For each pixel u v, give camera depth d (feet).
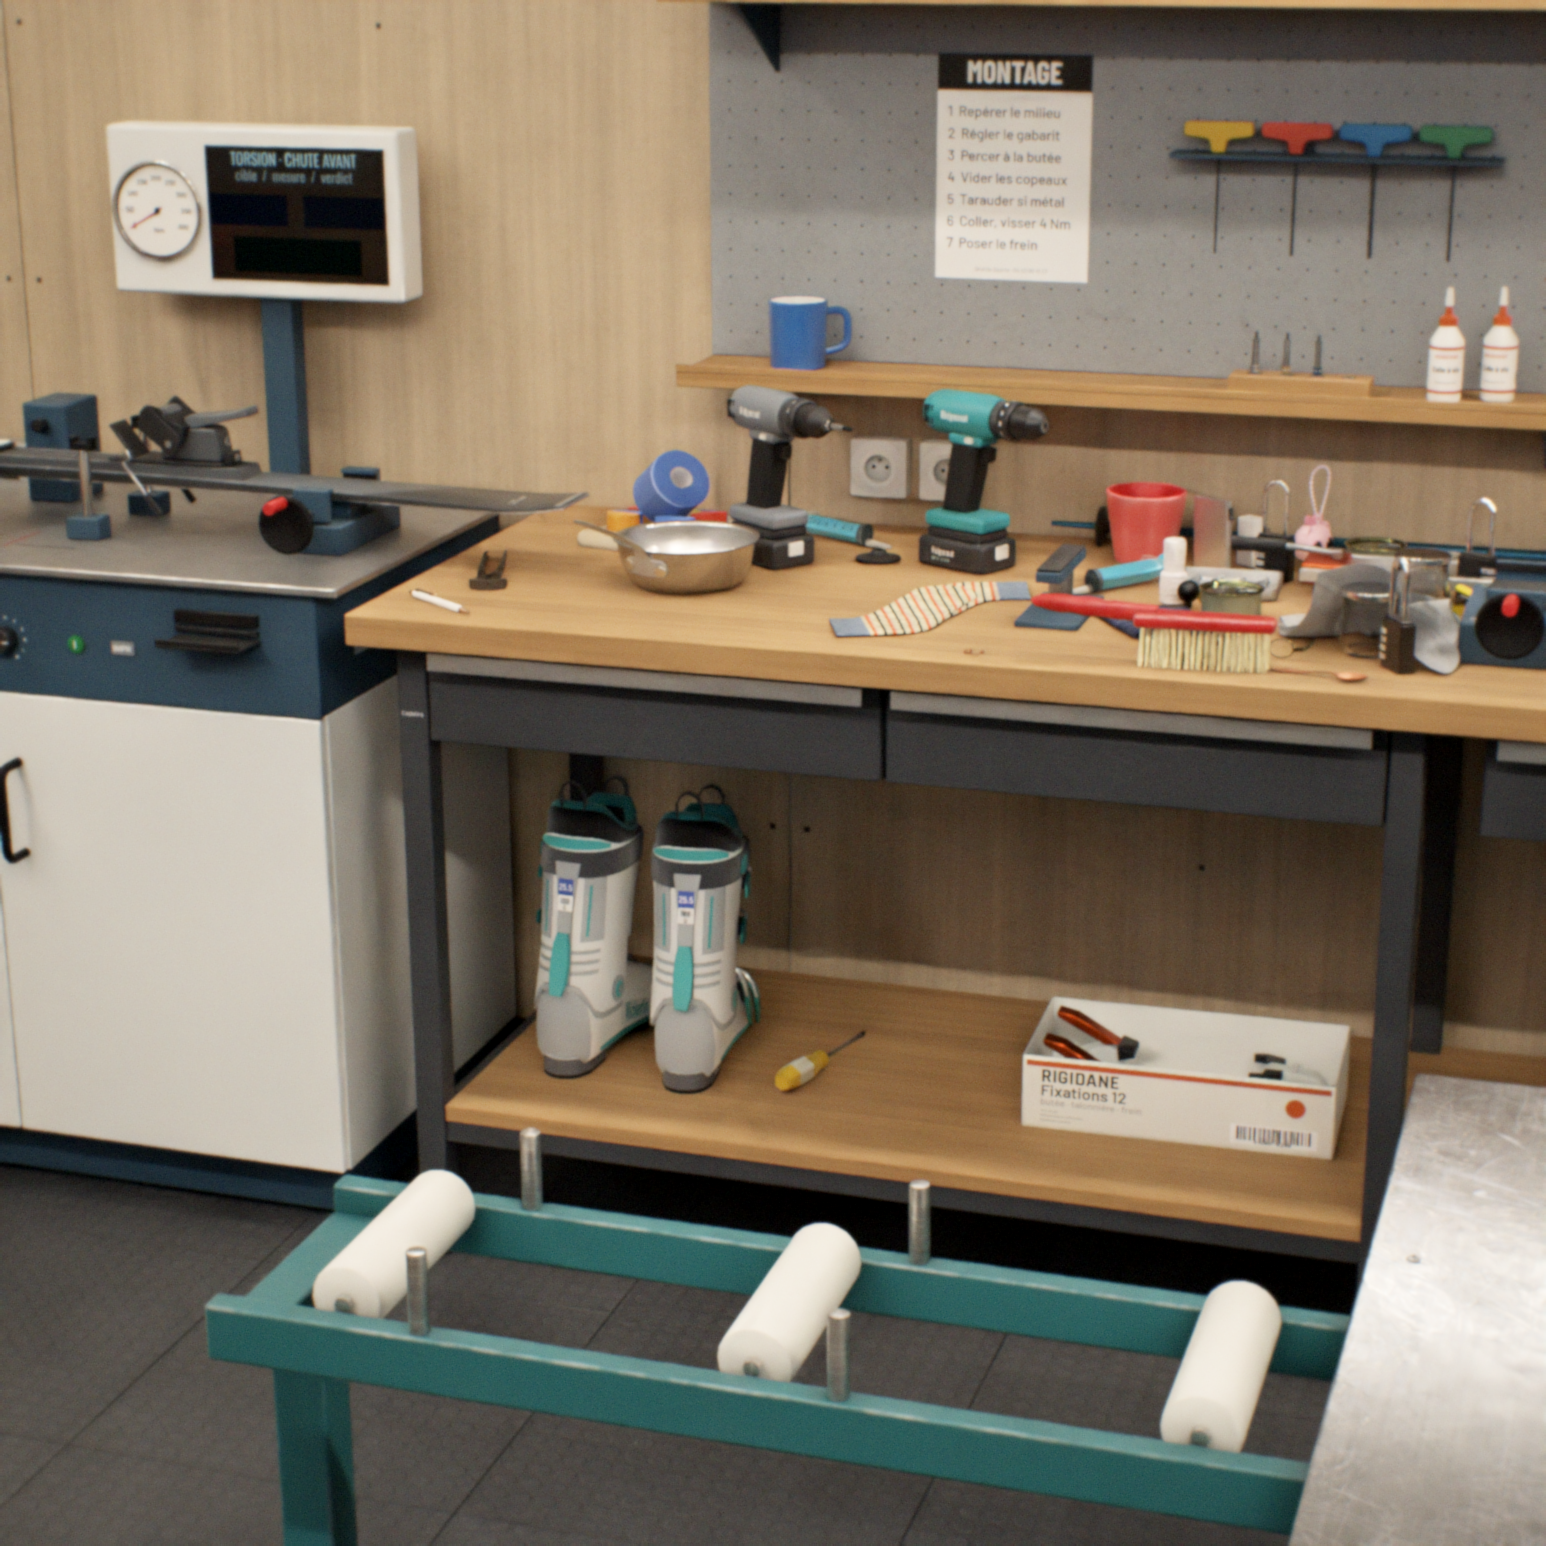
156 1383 11.691
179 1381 11.705
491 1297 12.389
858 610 11.801
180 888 12.634
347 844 12.528
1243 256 12.478
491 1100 12.602
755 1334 5.880
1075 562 11.680
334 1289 6.171
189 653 12.279
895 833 13.805
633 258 13.384
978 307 12.901
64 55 13.981
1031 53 12.509
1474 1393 5.634
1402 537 12.659
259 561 12.403
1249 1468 5.530
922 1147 12.118
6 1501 10.848
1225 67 12.274
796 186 13.000
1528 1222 6.347
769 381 12.780
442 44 13.372
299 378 13.778
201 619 12.183
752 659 11.274
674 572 11.945
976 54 12.580
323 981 12.543
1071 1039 12.882
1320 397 12.056
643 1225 6.537
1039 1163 11.962
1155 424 12.853
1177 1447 5.603
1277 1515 5.532
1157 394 12.263
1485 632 10.715
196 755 12.414
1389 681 10.730
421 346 13.840
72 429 13.512
